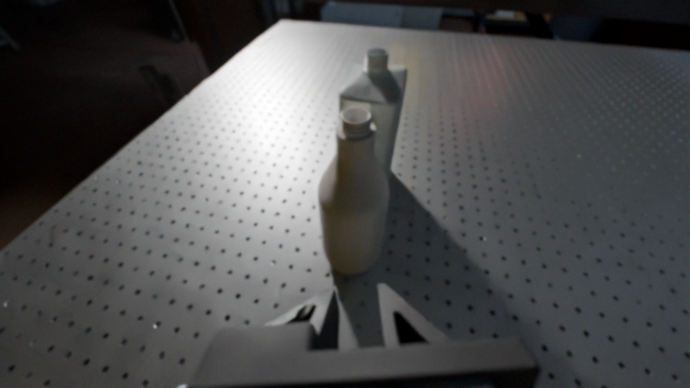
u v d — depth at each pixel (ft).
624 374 0.793
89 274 1.029
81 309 0.939
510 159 1.464
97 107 6.634
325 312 0.300
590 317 0.906
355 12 7.423
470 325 0.895
